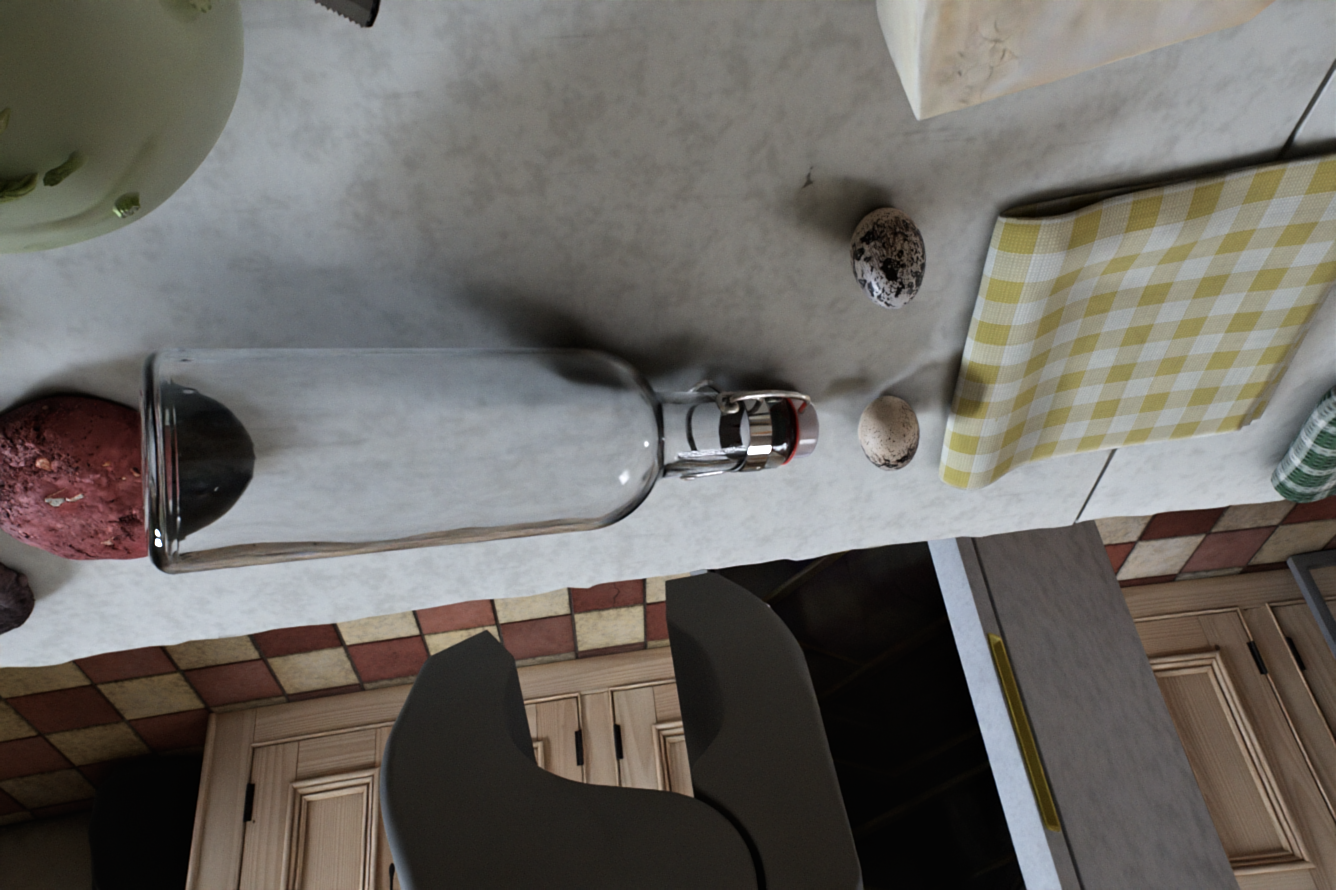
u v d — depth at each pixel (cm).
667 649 237.6
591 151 34.2
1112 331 44.3
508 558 51.3
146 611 49.9
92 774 239.8
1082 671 143.0
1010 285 40.4
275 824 217.2
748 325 41.4
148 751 236.3
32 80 22.0
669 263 38.4
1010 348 43.0
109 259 34.7
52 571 46.6
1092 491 55.0
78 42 22.0
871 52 33.1
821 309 41.4
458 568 51.3
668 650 237.5
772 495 50.7
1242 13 28.5
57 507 40.1
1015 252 39.3
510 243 36.6
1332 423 50.1
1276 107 37.4
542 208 35.7
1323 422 50.4
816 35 32.4
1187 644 241.6
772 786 17.3
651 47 31.8
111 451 39.0
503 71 31.6
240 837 215.6
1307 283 43.6
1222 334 45.5
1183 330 45.0
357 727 227.0
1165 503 56.5
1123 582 246.8
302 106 31.5
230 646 209.7
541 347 40.6
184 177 26.6
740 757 18.0
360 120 32.1
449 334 39.4
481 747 19.5
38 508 40.1
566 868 16.6
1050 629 142.4
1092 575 160.7
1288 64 36.1
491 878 16.7
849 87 33.9
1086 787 128.9
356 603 52.2
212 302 36.7
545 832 17.3
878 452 44.9
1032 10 27.3
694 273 38.9
